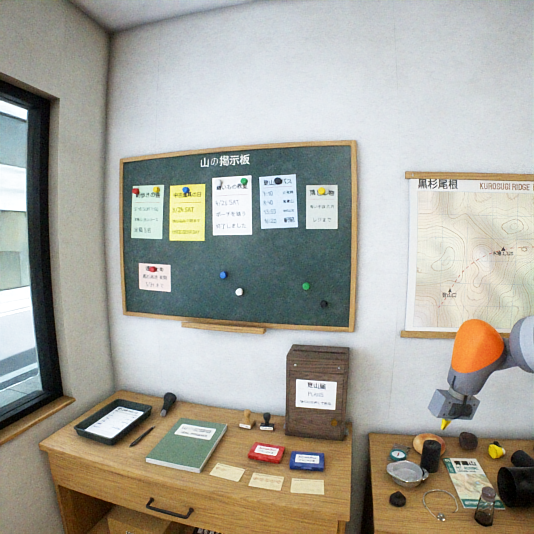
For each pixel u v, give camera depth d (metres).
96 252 1.291
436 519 0.721
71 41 1.064
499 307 1.011
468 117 0.985
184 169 1.211
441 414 0.829
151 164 1.242
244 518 0.792
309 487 0.816
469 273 1.026
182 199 1.221
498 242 0.996
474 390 0.801
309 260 1.136
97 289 1.301
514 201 0.972
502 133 0.965
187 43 1.181
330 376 1.021
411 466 0.911
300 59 1.092
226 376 1.261
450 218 1.026
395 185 1.063
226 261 1.204
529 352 0.628
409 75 1.015
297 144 1.104
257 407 1.244
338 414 1.025
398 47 1.013
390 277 1.093
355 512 1.193
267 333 1.207
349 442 1.022
